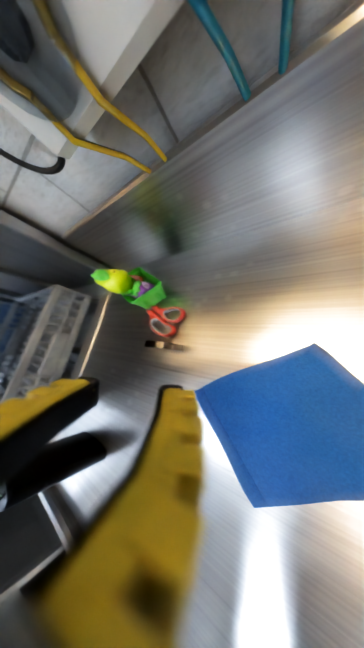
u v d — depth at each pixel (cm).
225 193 20.9
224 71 13.0
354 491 12.0
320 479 13.0
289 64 11.5
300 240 21.5
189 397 7.7
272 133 14.9
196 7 7.7
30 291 74.7
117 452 26.3
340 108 13.0
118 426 28.0
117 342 36.2
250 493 15.2
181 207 23.7
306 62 11.2
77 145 13.4
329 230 20.0
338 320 16.7
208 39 11.8
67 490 29.6
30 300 67.2
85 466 24.4
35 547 83.4
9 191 26.8
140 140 18.0
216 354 22.7
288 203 21.1
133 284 29.2
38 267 46.3
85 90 10.6
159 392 8.2
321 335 17.1
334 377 14.4
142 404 26.8
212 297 26.2
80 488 28.1
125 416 27.9
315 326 17.6
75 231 32.1
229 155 16.9
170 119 16.1
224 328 23.3
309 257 20.2
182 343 26.4
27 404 6.1
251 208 22.5
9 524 91.8
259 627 13.1
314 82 11.9
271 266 22.5
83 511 26.1
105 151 14.8
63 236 34.6
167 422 5.8
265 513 15.0
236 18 10.9
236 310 23.2
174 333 27.4
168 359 26.9
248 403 17.3
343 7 10.2
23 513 98.2
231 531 15.9
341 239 19.0
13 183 25.3
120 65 9.6
